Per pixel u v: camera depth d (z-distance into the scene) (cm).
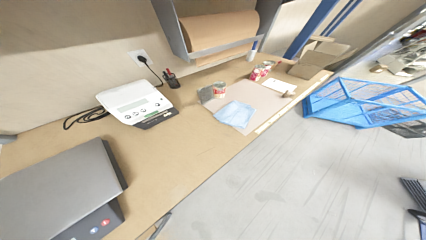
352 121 130.8
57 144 40.5
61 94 42.3
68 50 34.6
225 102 55.8
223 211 88.1
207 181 101.7
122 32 38.7
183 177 33.7
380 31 144.6
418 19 90.1
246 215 86.6
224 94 55.4
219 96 55.0
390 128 137.5
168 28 34.6
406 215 87.2
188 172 34.7
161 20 33.9
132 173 34.4
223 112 48.8
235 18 44.7
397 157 117.3
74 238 23.2
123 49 42.7
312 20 73.2
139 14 37.7
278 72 76.5
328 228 82.2
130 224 27.0
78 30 32.7
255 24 52.0
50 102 42.2
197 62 49.0
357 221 84.7
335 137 132.7
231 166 110.4
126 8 34.9
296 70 69.7
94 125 46.2
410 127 142.9
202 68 77.9
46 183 28.1
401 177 102.4
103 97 33.9
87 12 31.2
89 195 26.6
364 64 262.9
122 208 28.9
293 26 108.1
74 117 49.0
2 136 39.3
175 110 45.9
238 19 45.6
